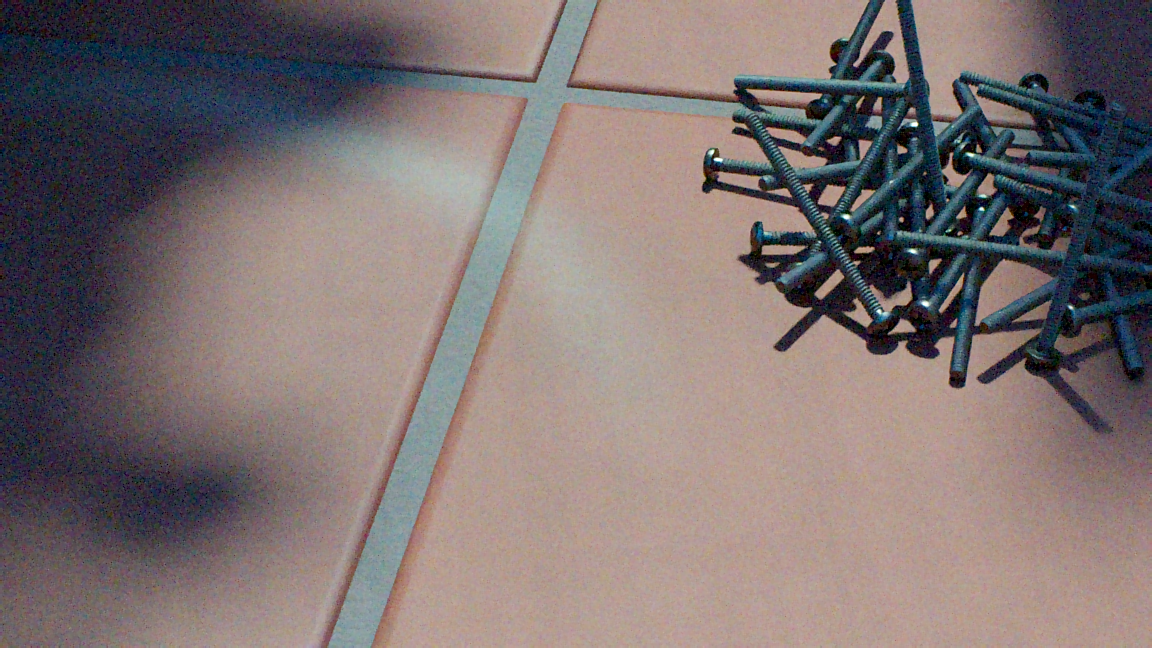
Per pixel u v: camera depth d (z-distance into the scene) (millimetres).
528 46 611
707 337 522
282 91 595
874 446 495
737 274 539
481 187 564
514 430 498
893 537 474
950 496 483
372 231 551
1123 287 535
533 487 485
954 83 594
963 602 460
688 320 526
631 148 576
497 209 560
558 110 591
